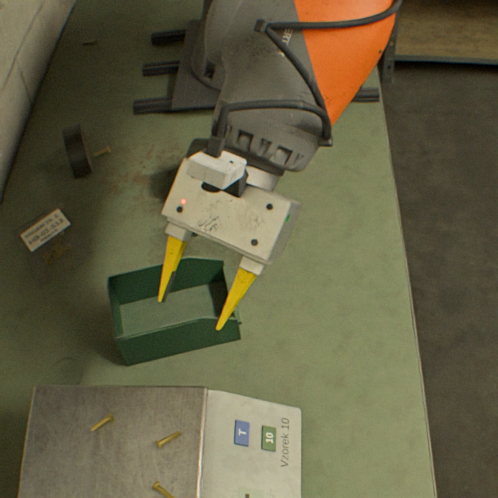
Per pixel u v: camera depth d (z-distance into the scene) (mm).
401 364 938
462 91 2488
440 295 2047
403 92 2464
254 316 961
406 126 2375
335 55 543
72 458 743
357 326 961
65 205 1044
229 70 569
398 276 1003
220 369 922
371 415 902
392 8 539
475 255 2122
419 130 2369
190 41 1211
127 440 758
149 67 1180
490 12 2557
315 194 1068
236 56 555
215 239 628
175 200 611
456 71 2547
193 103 1122
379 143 1127
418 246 2126
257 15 528
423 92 2471
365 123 1149
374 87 1166
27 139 1117
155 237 1018
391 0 551
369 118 1155
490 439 1844
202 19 1080
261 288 983
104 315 952
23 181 1068
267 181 604
